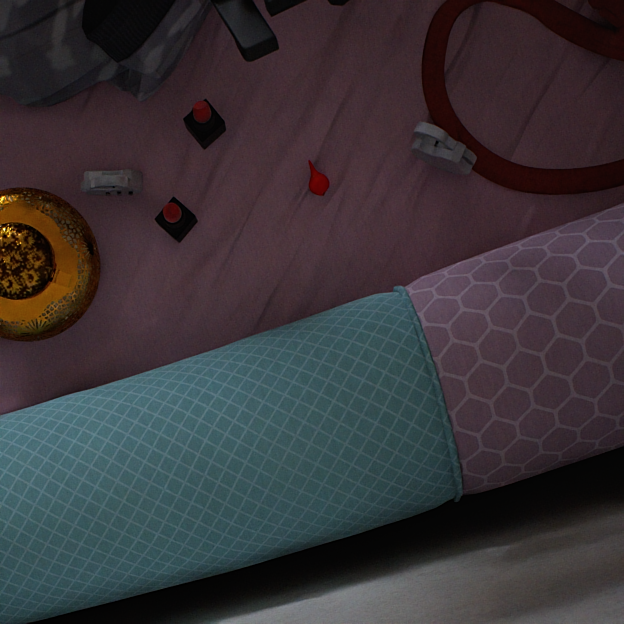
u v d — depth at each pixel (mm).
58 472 960
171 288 1077
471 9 1040
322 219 1063
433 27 1040
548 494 1127
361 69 1047
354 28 1040
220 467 945
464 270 964
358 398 935
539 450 953
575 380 925
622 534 869
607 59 1038
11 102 1068
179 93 1060
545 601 743
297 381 945
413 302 961
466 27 1041
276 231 1066
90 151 1069
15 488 963
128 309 1080
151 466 951
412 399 931
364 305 973
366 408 934
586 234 948
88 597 1000
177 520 957
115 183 1007
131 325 1081
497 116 1047
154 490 952
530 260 947
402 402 932
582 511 998
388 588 913
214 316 1075
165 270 1075
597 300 920
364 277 1065
